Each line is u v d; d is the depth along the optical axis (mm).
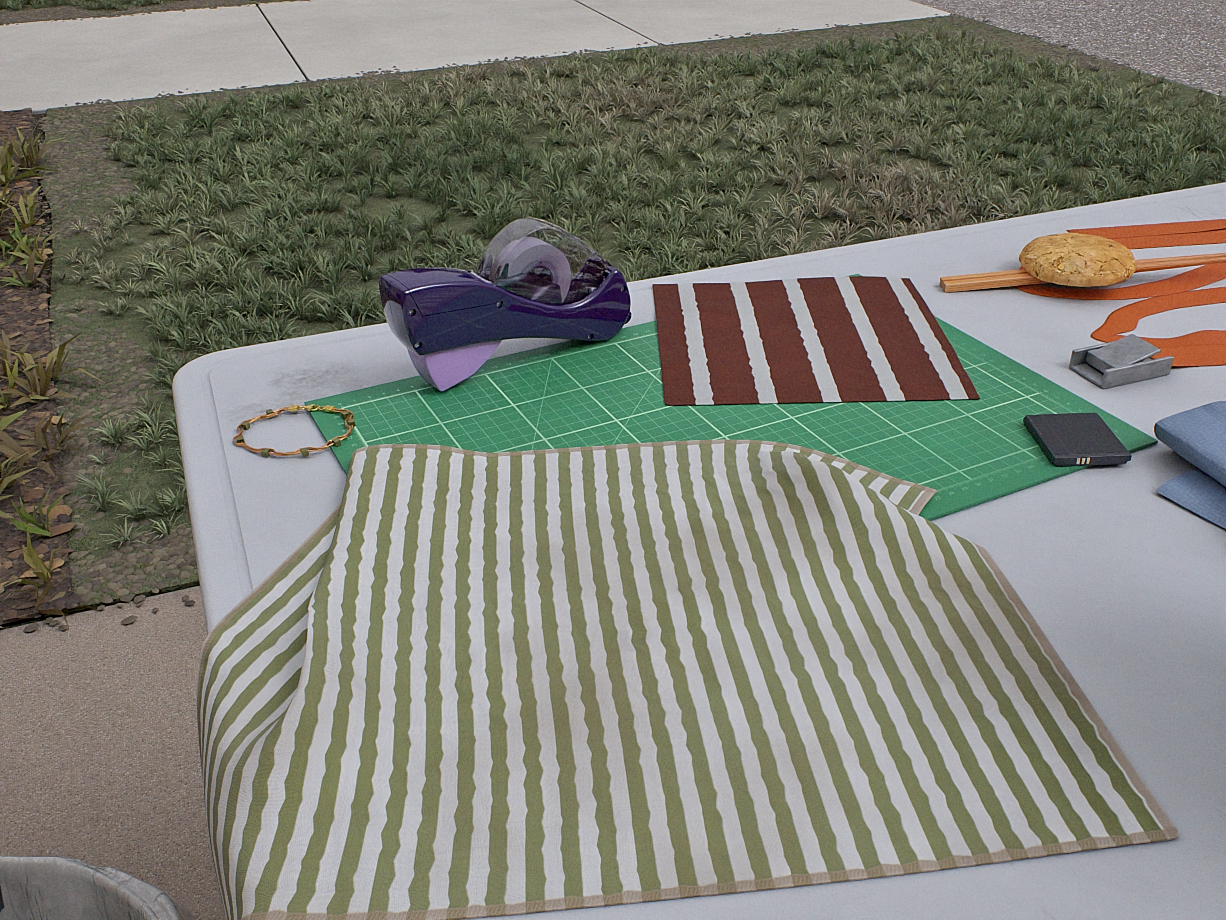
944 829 472
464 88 4306
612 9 5606
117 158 3678
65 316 2691
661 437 735
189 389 805
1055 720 523
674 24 5298
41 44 5133
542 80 4391
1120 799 484
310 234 3114
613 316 842
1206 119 3820
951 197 3244
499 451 723
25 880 885
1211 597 597
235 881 463
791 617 586
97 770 1506
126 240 3096
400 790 494
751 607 593
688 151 3684
